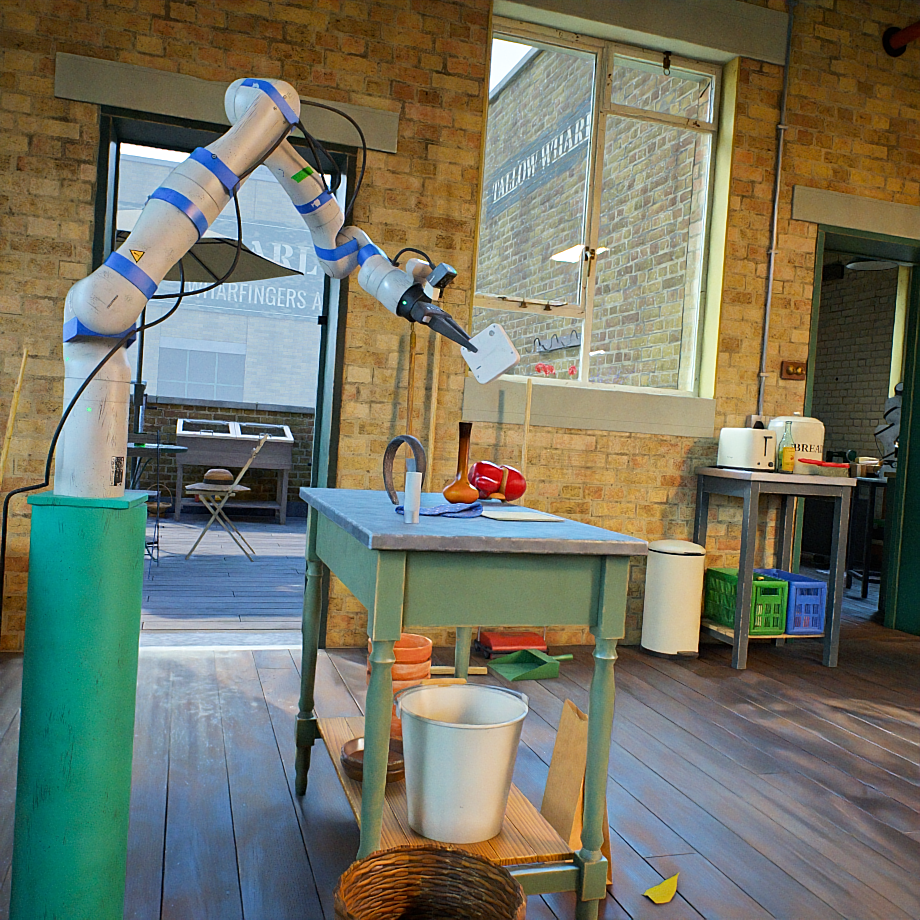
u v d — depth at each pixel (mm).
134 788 2176
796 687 3537
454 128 3724
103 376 1261
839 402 8941
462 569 1460
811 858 2044
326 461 3653
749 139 4162
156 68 3356
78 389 1255
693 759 2642
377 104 3617
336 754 1964
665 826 2164
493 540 1432
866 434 8566
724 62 4203
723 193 4175
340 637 3668
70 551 1226
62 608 1228
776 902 1834
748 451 3838
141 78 3325
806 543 7800
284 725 2698
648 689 3364
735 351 4195
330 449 3613
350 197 3593
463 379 3781
